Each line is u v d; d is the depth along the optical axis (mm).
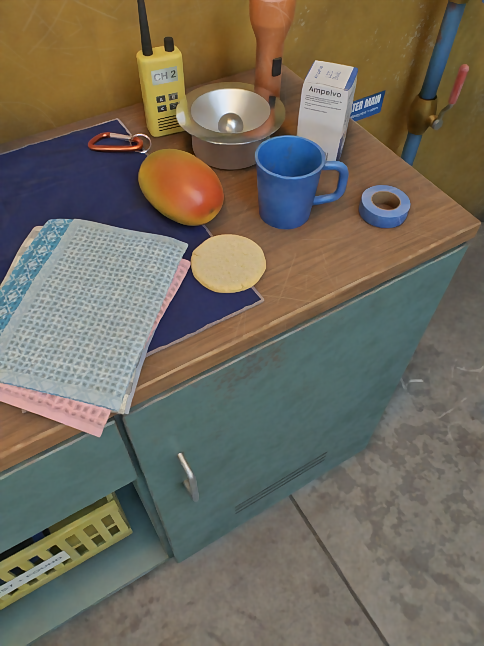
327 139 690
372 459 1315
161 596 1128
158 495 744
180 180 603
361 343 739
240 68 880
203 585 1142
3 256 622
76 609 1019
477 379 1457
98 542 1084
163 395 552
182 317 571
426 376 1461
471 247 1762
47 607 1020
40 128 773
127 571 1059
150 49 677
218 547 1188
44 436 491
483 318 1584
